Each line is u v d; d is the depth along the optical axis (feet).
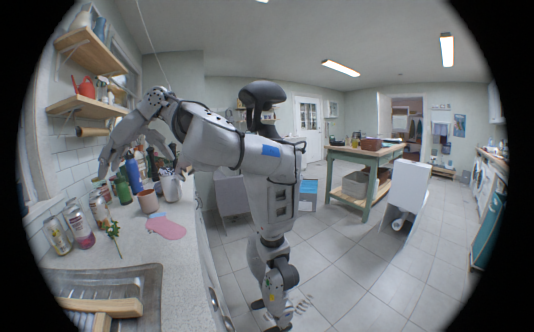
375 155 4.240
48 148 0.714
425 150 8.641
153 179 2.807
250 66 8.457
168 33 3.733
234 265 3.898
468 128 4.682
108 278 0.568
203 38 4.688
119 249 0.890
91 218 1.251
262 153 0.709
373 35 4.054
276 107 11.160
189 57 5.457
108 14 1.376
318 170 12.336
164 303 0.550
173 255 0.954
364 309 1.982
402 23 2.654
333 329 1.771
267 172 0.816
